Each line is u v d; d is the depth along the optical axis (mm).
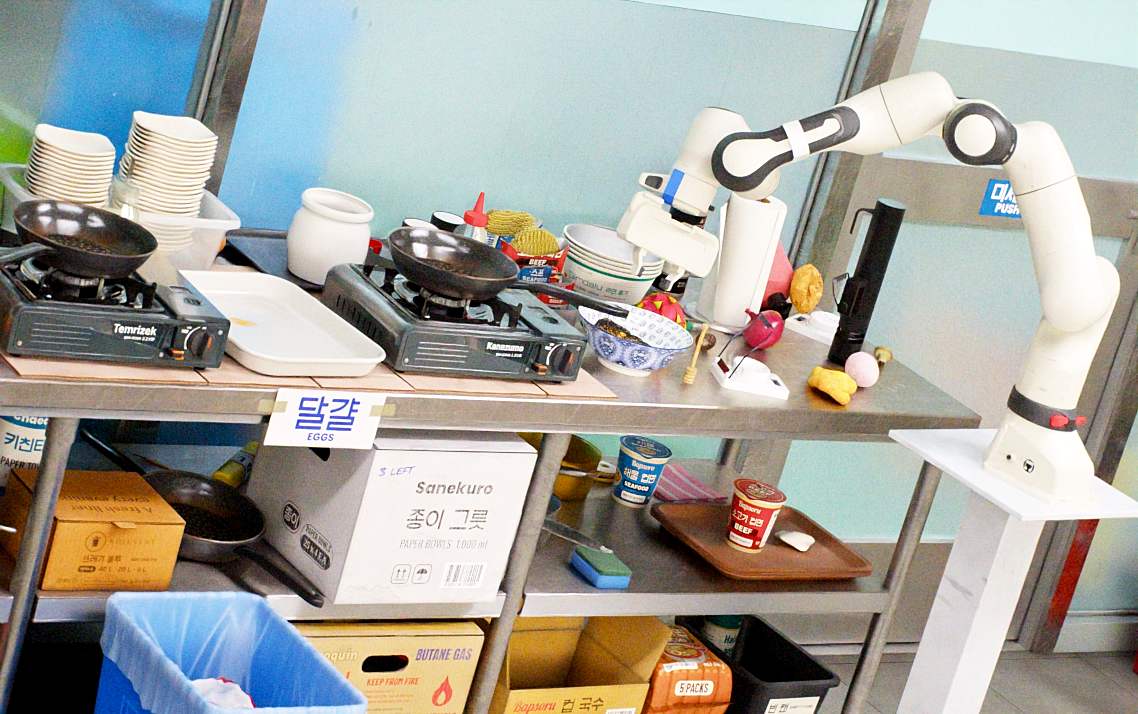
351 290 5377
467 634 5486
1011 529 5645
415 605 5430
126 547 5066
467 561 5414
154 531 5083
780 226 6019
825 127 5507
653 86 9958
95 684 5492
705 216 6118
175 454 5705
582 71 9443
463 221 5803
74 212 5057
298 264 5564
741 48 9633
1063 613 7381
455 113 9246
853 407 5821
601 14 9398
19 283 4896
